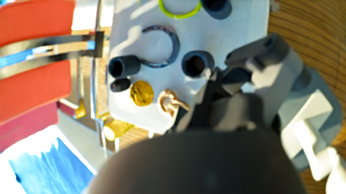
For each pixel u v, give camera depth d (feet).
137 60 1.485
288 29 2.429
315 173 1.090
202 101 0.254
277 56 0.171
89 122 9.162
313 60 2.363
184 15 1.229
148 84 1.551
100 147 8.141
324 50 2.165
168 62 1.421
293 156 2.139
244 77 0.333
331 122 1.714
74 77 8.664
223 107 0.216
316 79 1.714
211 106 0.263
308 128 1.657
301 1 2.065
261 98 0.174
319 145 1.320
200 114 0.231
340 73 2.070
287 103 2.007
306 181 2.983
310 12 2.053
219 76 0.349
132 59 1.427
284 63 0.171
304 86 0.176
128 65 1.359
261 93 0.187
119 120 2.073
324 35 2.056
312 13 2.035
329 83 2.290
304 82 0.173
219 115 0.212
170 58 1.378
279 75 0.174
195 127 0.213
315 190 2.879
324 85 1.667
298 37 2.382
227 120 0.182
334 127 1.695
